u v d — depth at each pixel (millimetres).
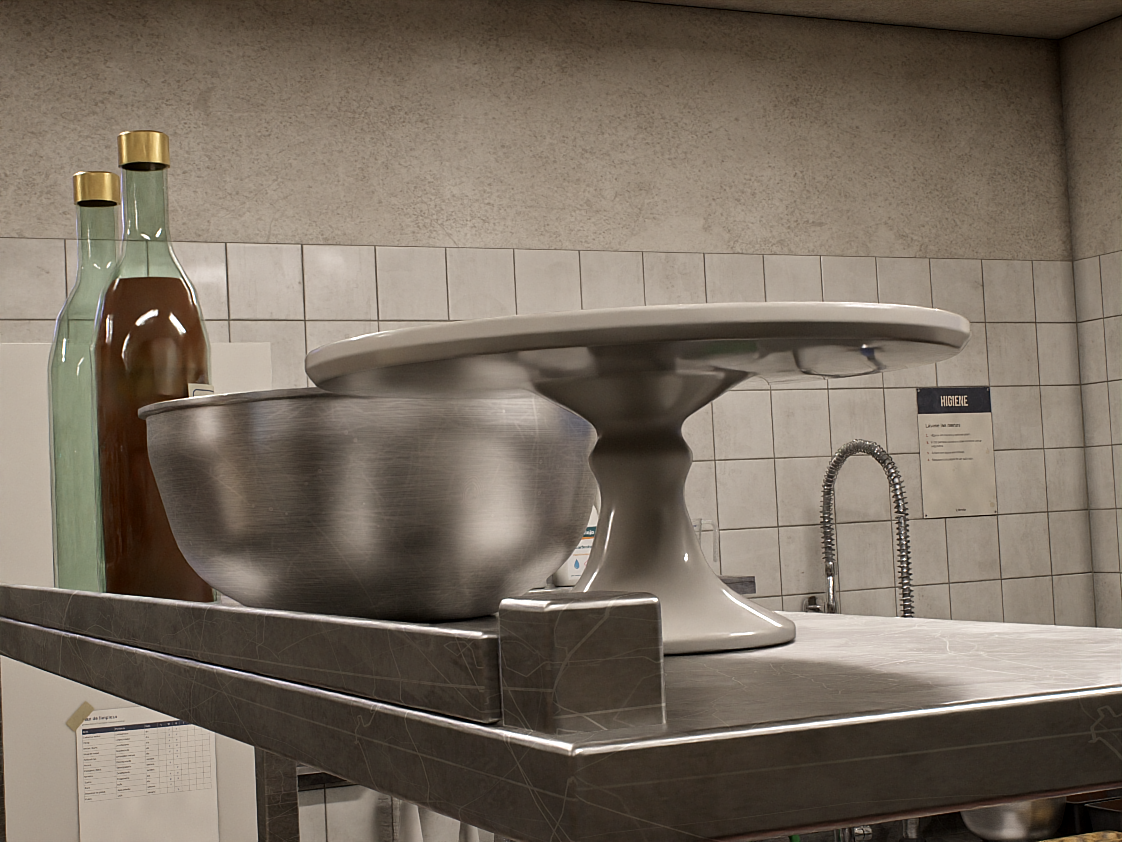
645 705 401
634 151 3756
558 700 392
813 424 3899
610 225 3719
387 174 3513
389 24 3536
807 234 3930
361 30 3510
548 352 540
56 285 3219
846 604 3905
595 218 3705
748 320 529
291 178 3427
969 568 4054
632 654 401
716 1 3811
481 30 3622
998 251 4156
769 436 3848
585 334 528
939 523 4026
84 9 3278
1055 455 4184
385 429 782
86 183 1206
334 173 3465
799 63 3952
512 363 564
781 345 552
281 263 3404
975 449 4081
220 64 3382
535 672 399
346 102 3486
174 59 3344
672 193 3789
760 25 3914
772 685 476
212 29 3380
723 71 3865
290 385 3396
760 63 3907
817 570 3878
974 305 4111
